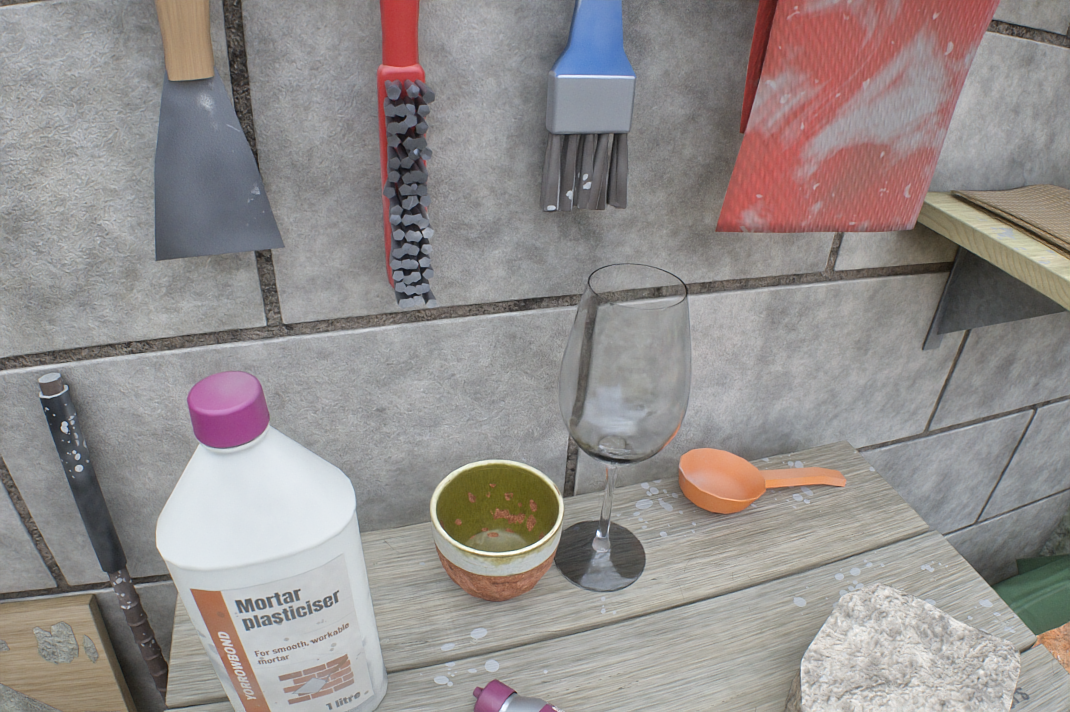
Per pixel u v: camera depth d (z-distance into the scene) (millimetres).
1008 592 813
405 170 361
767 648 436
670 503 553
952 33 374
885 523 541
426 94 337
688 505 552
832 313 593
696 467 565
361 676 358
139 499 477
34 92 319
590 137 396
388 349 477
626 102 388
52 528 465
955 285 622
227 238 365
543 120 423
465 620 446
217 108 328
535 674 414
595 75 375
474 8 373
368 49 368
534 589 472
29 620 479
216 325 427
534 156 434
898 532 532
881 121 394
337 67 368
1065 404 842
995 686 363
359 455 518
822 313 589
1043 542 1090
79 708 510
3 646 476
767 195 395
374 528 563
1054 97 542
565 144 400
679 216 491
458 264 458
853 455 616
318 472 300
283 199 398
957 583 485
